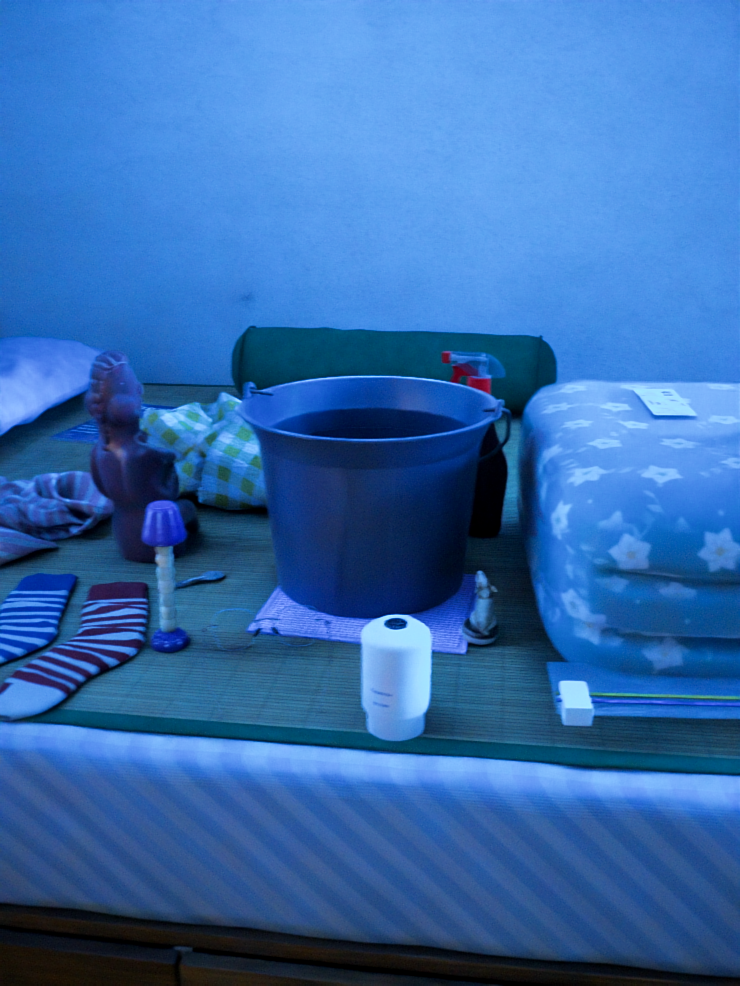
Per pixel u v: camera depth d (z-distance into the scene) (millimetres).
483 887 882
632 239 2144
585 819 844
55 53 2180
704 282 2153
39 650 1066
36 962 961
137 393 1230
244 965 934
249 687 993
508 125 2102
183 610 1160
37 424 1956
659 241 2138
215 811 897
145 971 944
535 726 923
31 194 2294
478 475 1341
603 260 2167
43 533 1376
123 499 1257
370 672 883
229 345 2350
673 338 2202
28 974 968
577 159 2105
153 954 946
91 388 1205
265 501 1438
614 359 2236
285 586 1180
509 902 883
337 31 2086
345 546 1093
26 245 2337
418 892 897
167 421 1538
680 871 848
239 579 1244
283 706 958
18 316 2400
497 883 878
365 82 2113
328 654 1058
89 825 923
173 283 2319
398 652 865
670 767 859
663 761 867
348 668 1029
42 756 906
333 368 2009
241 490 1447
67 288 2359
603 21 2009
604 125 2075
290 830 891
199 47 2135
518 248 2184
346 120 2144
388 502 1068
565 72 2052
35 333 2408
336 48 2098
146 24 2134
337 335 2037
